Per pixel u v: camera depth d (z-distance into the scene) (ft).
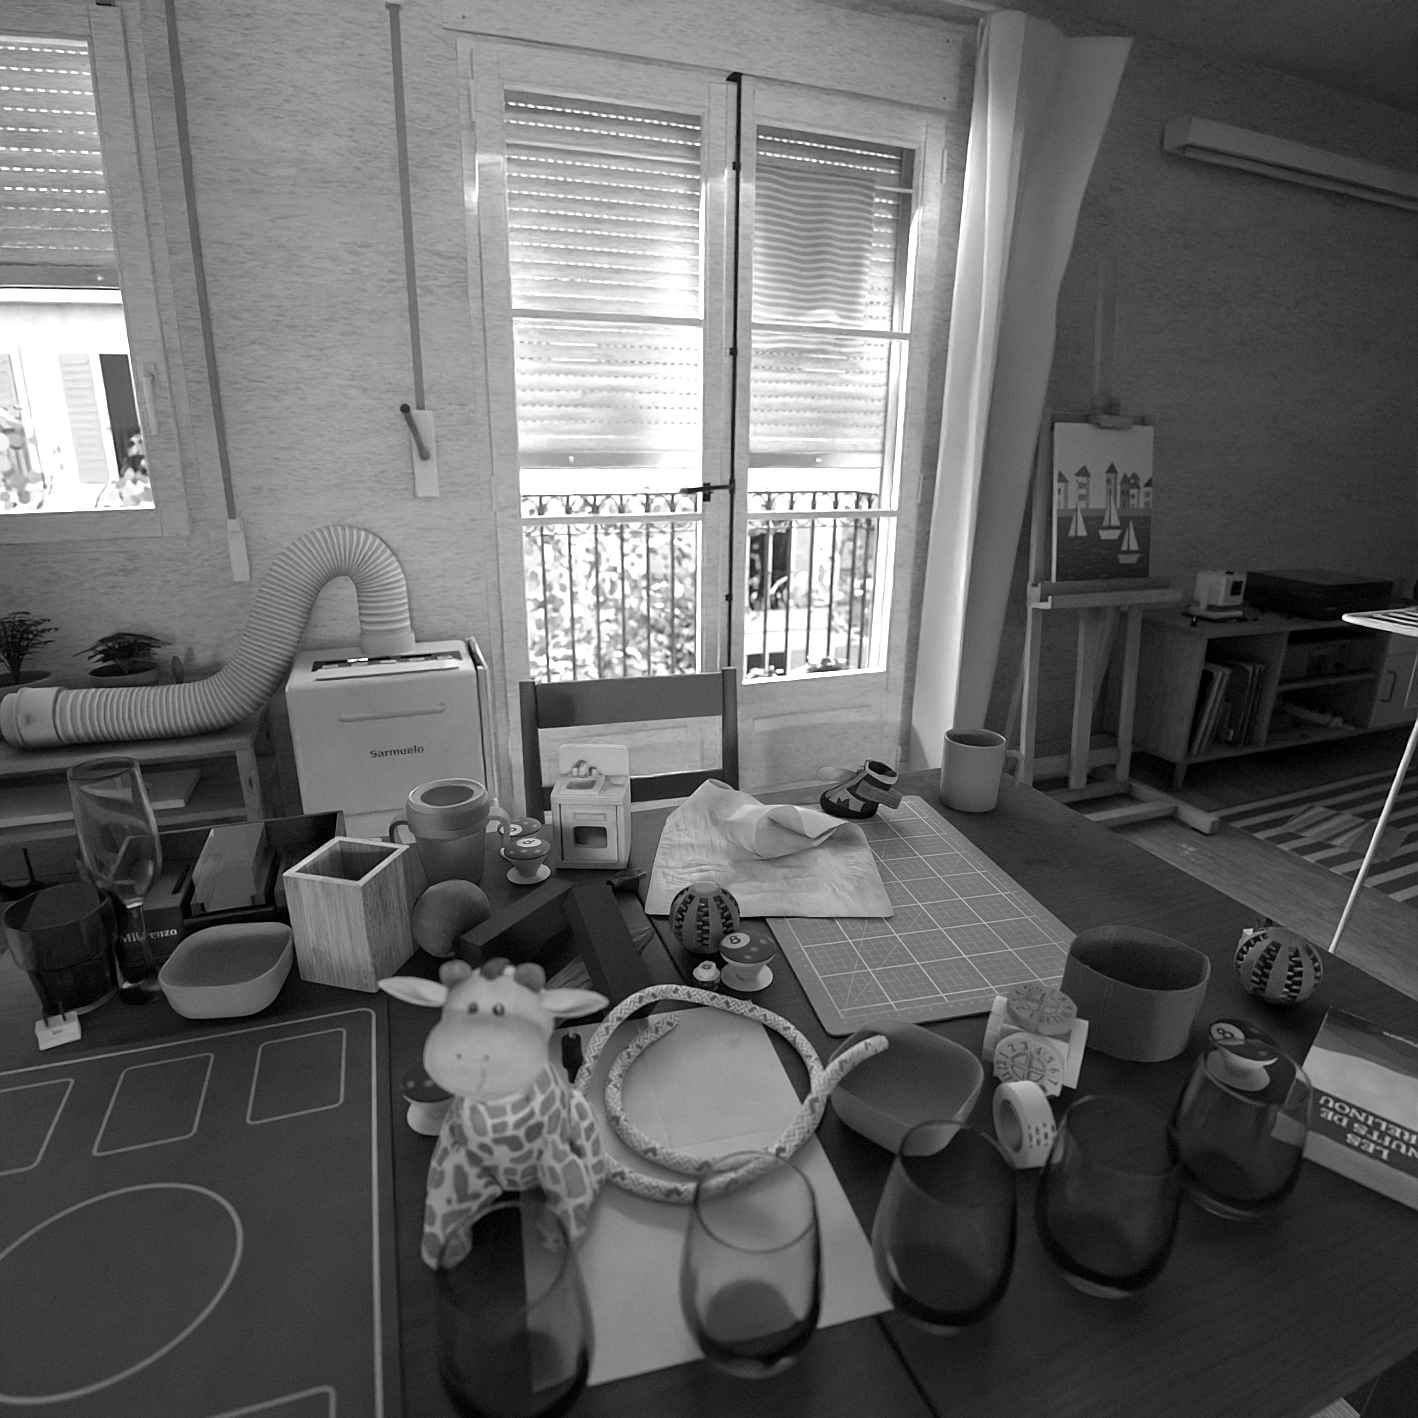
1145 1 7.782
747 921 2.871
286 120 6.175
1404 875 8.078
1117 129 8.608
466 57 6.448
